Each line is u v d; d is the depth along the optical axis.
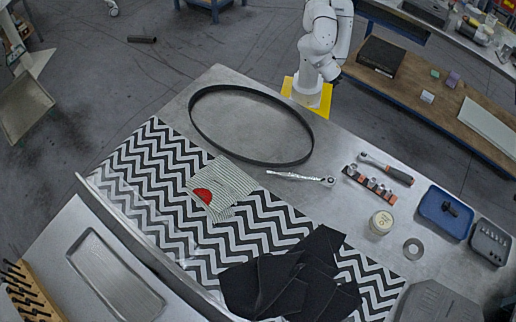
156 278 0.783
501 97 2.385
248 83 1.150
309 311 0.703
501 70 1.308
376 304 0.736
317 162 0.970
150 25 2.836
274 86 2.334
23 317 0.645
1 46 1.181
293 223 0.864
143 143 1.004
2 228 1.661
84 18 3.053
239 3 3.012
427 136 2.105
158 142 1.007
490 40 1.443
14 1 2.238
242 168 0.958
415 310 0.685
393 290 0.754
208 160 0.971
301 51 0.955
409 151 2.033
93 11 3.127
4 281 0.616
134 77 2.416
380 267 0.791
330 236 0.834
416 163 1.982
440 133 2.123
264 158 0.977
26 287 0.684
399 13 1.521
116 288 0.755
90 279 0.762
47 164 1.962
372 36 2.269
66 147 2.043
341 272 0.787
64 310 0.704
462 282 0.749
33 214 1.742
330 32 0.886
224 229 0.853
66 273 0.767
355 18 2.894
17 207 1.761
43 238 0.820
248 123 1.049
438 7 1.452
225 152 0.978
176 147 0.997
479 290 0.729
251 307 0.725
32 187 1.854
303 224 0.863
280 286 0.721
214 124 1.047
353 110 2.218
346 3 1.011
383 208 0.887
